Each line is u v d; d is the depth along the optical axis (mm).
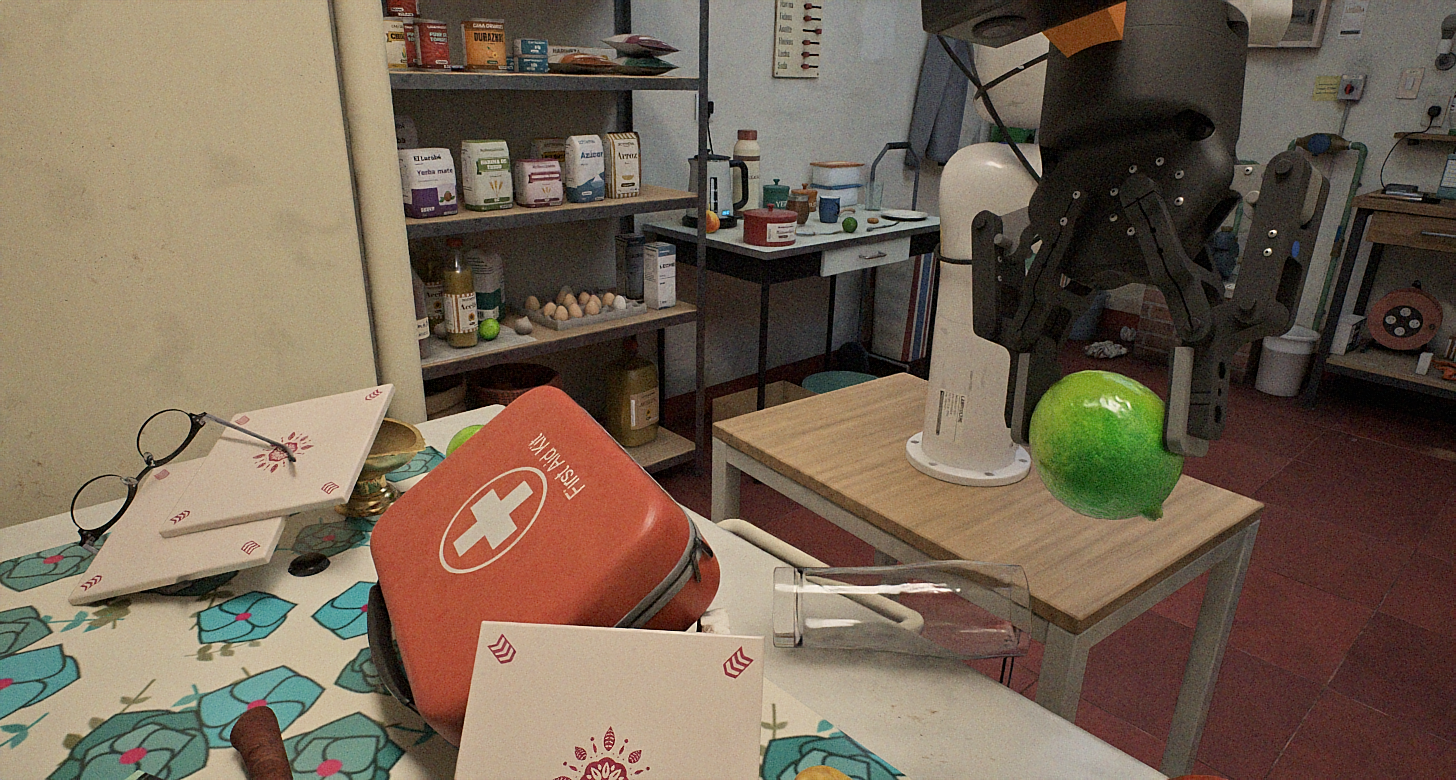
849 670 618
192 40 826
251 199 897
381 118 963
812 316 3651
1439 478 3033
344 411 775
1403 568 2461
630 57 2377
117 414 868
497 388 2489
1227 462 3103
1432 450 3264
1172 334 4065
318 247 955
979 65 779
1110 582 695
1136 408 320
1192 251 332
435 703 472
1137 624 2166
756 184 2988
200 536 683
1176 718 926
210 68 842
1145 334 4155
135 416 880
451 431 988
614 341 2965
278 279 936
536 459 597
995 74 760
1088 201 349
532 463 596
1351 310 3874
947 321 829
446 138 2372
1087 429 321
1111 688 1936
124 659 602
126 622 641
